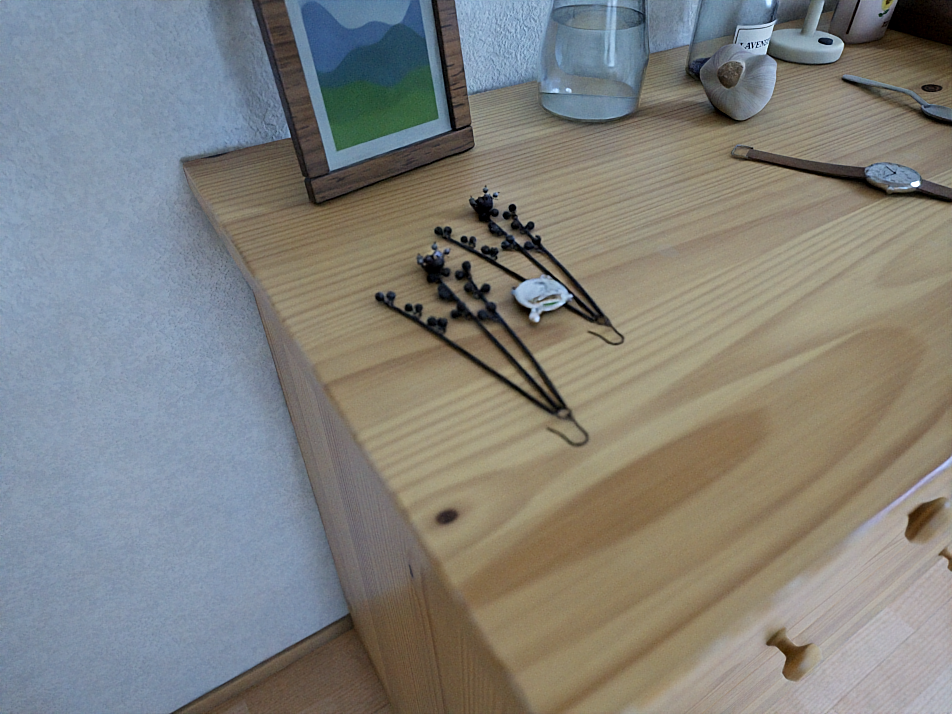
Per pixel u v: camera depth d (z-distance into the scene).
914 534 0.373
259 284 0.390
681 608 0.236
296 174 0.496
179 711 0.980
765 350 0.343
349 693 1.038
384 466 0.285
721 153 0.523
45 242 0.506
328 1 0.417
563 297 0.368
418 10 0.459
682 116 0.580
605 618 0.233
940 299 0.376
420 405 0.313
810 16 0.682
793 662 0.462
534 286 0.376
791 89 0.630
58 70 0.447
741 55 0.555
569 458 0.288
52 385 0.577
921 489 0.277
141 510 0.717
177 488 0.727
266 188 0.479
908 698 1.031
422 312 0.368
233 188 0.480
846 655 1.082
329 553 0.963
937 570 1.197
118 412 0.630
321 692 1.039
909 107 0.595
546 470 0.283
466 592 0.241
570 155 0.520
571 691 0.215
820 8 0.675
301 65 0.415
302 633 1.054
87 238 0.521
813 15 0.680
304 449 0.736
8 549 0.652
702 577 0.245
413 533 0.262
